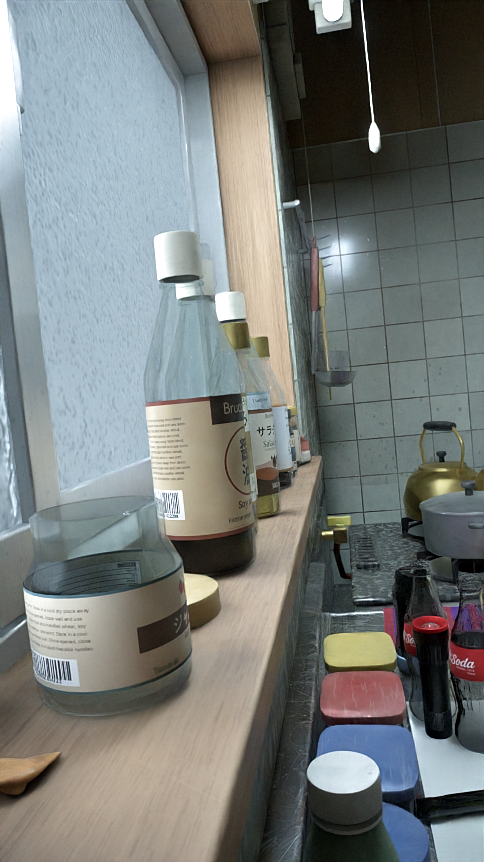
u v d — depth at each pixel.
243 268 1.080
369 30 1.634
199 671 0.280
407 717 0.701
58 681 0.246
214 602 0.348
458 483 1.407
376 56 1.636
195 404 0.412
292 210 1.491
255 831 0.378
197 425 0.413
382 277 1.671
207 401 0.414
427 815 0.524
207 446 0.415
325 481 1.737
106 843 0.173
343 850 0.273
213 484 0.417
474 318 1.642
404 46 1.623
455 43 1.603
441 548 1.144
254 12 1.001
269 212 1.066
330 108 1.665
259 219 1.069
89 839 0.176
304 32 1.661
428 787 0.571
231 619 0.342
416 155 1.634
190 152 1.058
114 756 0.218
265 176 1.062
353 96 1.653
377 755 0.492
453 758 0.611
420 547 1.380
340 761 0.297
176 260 0.425
